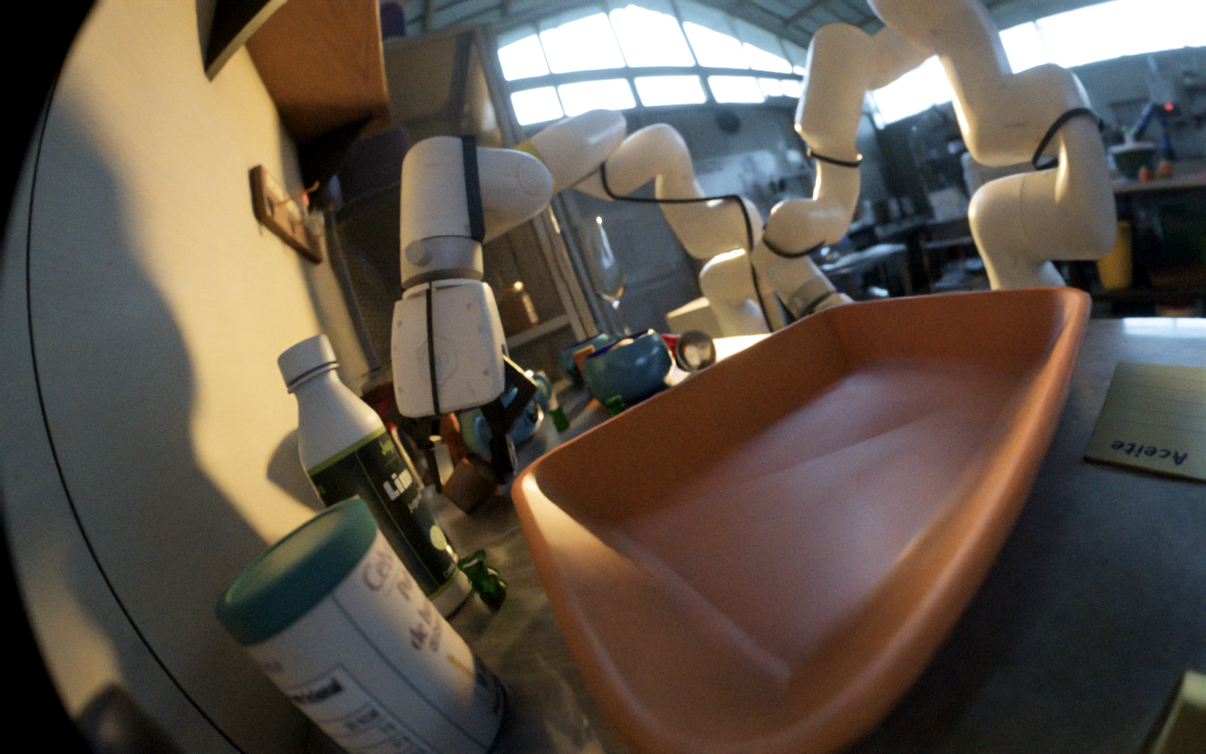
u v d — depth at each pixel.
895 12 0.304
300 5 0.170
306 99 0.331
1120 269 1.279
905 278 2.036
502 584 0.184
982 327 0.233
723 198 0.670
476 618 0.167
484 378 0.289
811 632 0.112
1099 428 0.132
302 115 0.354
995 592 0.097
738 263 0.747
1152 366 0.142
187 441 0.098
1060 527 0.104
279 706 0.079
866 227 3.793
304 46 0.236
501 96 0.753
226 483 0.126
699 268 3.317
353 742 0.056
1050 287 0.195
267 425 0.204
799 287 0.576
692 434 0.263
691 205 0.698
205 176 0.131
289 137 0.365
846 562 0.135
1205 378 0.108
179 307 0.106
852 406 0.252
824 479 0.190
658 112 3.057
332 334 0.467
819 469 0.200
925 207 5.058
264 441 0.191
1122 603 0.067
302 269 0.388
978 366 0.229
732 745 0.051
